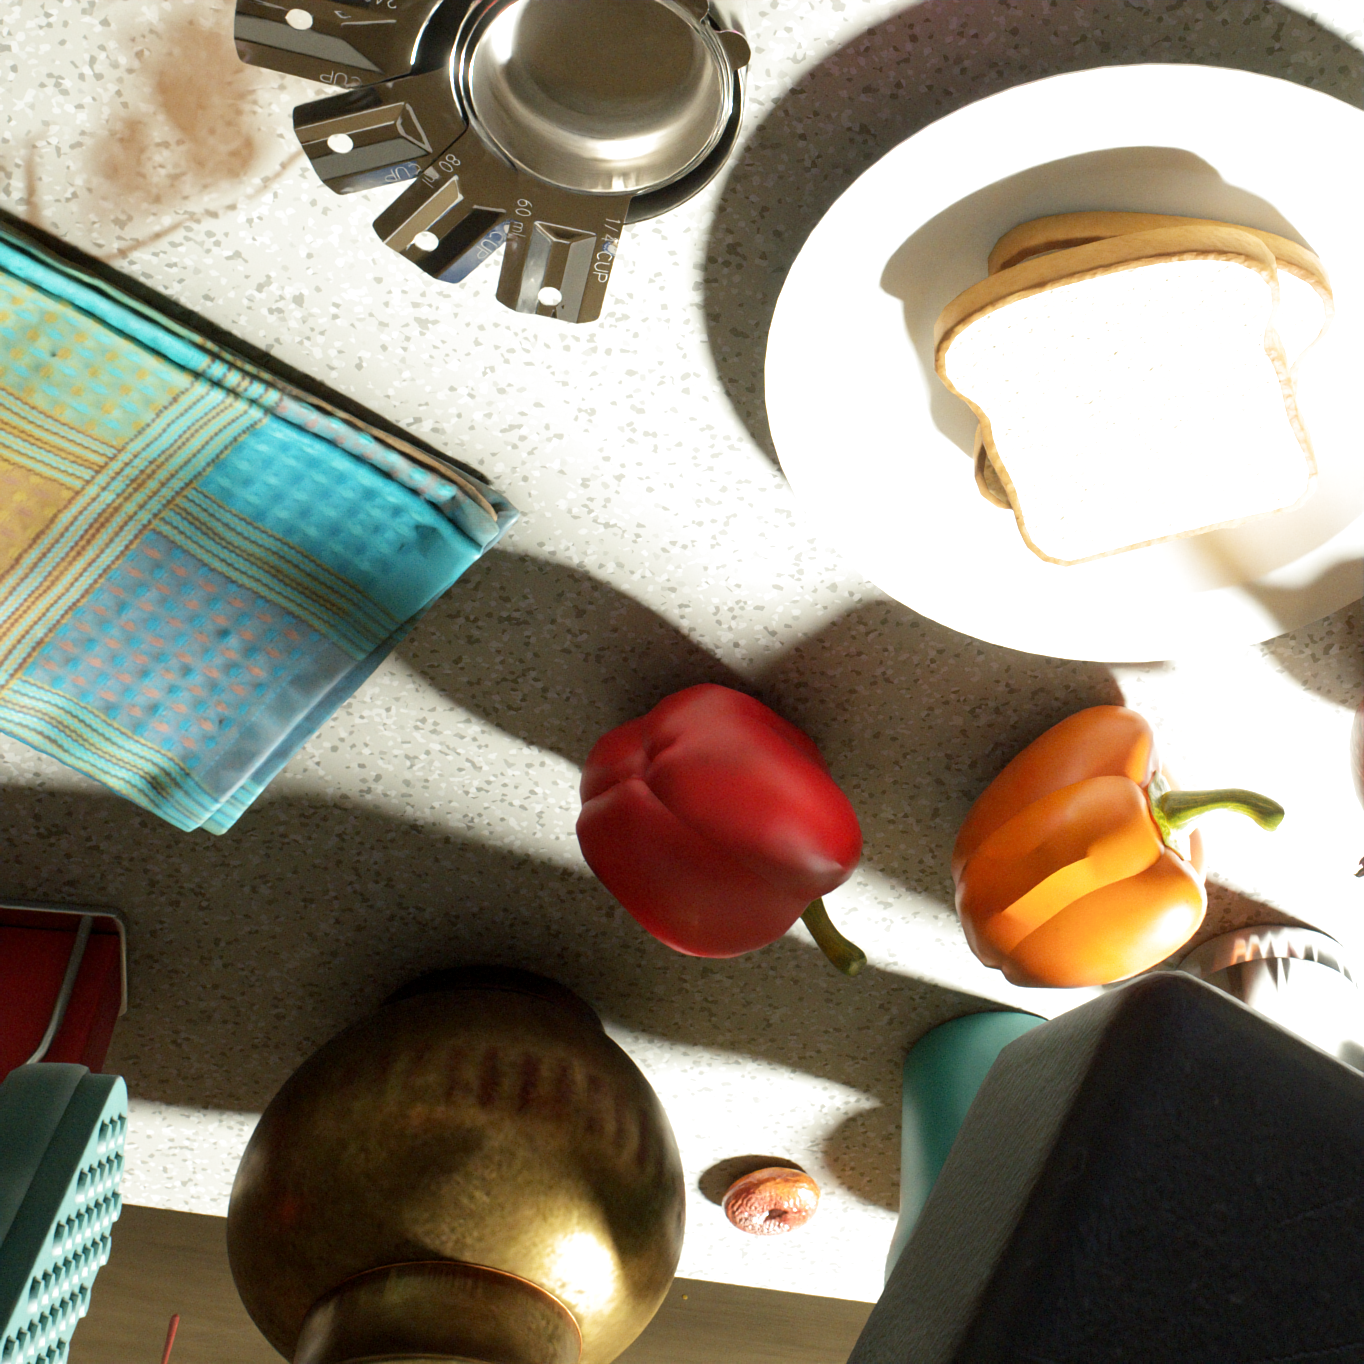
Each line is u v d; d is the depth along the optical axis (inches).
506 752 34.44
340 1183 33.10
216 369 29.71
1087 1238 4.46
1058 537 31.40
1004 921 33.19
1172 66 28.16
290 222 29.32
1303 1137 4.66
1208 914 37.34
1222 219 30.16
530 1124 33.61
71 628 31.96
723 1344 42.37
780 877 32.48
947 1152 36.44
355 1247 32.99
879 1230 41.20
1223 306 29.54
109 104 28.26
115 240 29.30
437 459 31.27
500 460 31.54
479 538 31.25
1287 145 28.99
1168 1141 4.57
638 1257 34.39
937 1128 36.86
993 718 34.72
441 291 30.02
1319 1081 4.71
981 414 30.20
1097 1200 4.49
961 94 28.97
